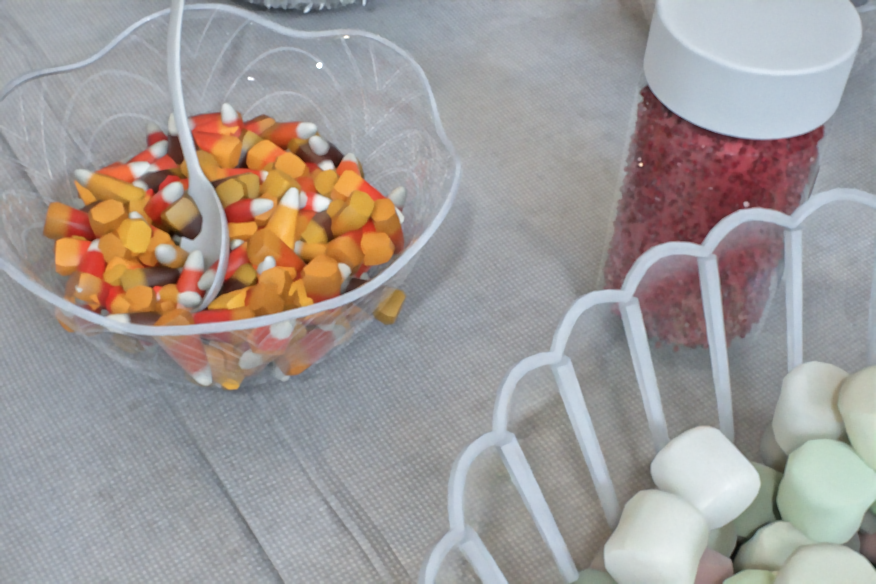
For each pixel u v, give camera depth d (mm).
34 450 335
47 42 449
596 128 429
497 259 383
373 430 339
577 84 445
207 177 359
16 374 352
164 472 331
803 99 291
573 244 389
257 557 315
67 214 344
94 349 359
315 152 368
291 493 325
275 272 330
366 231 347
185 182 358
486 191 404
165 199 344
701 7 300
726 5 301
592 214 399
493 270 380
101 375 352
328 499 324
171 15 365
